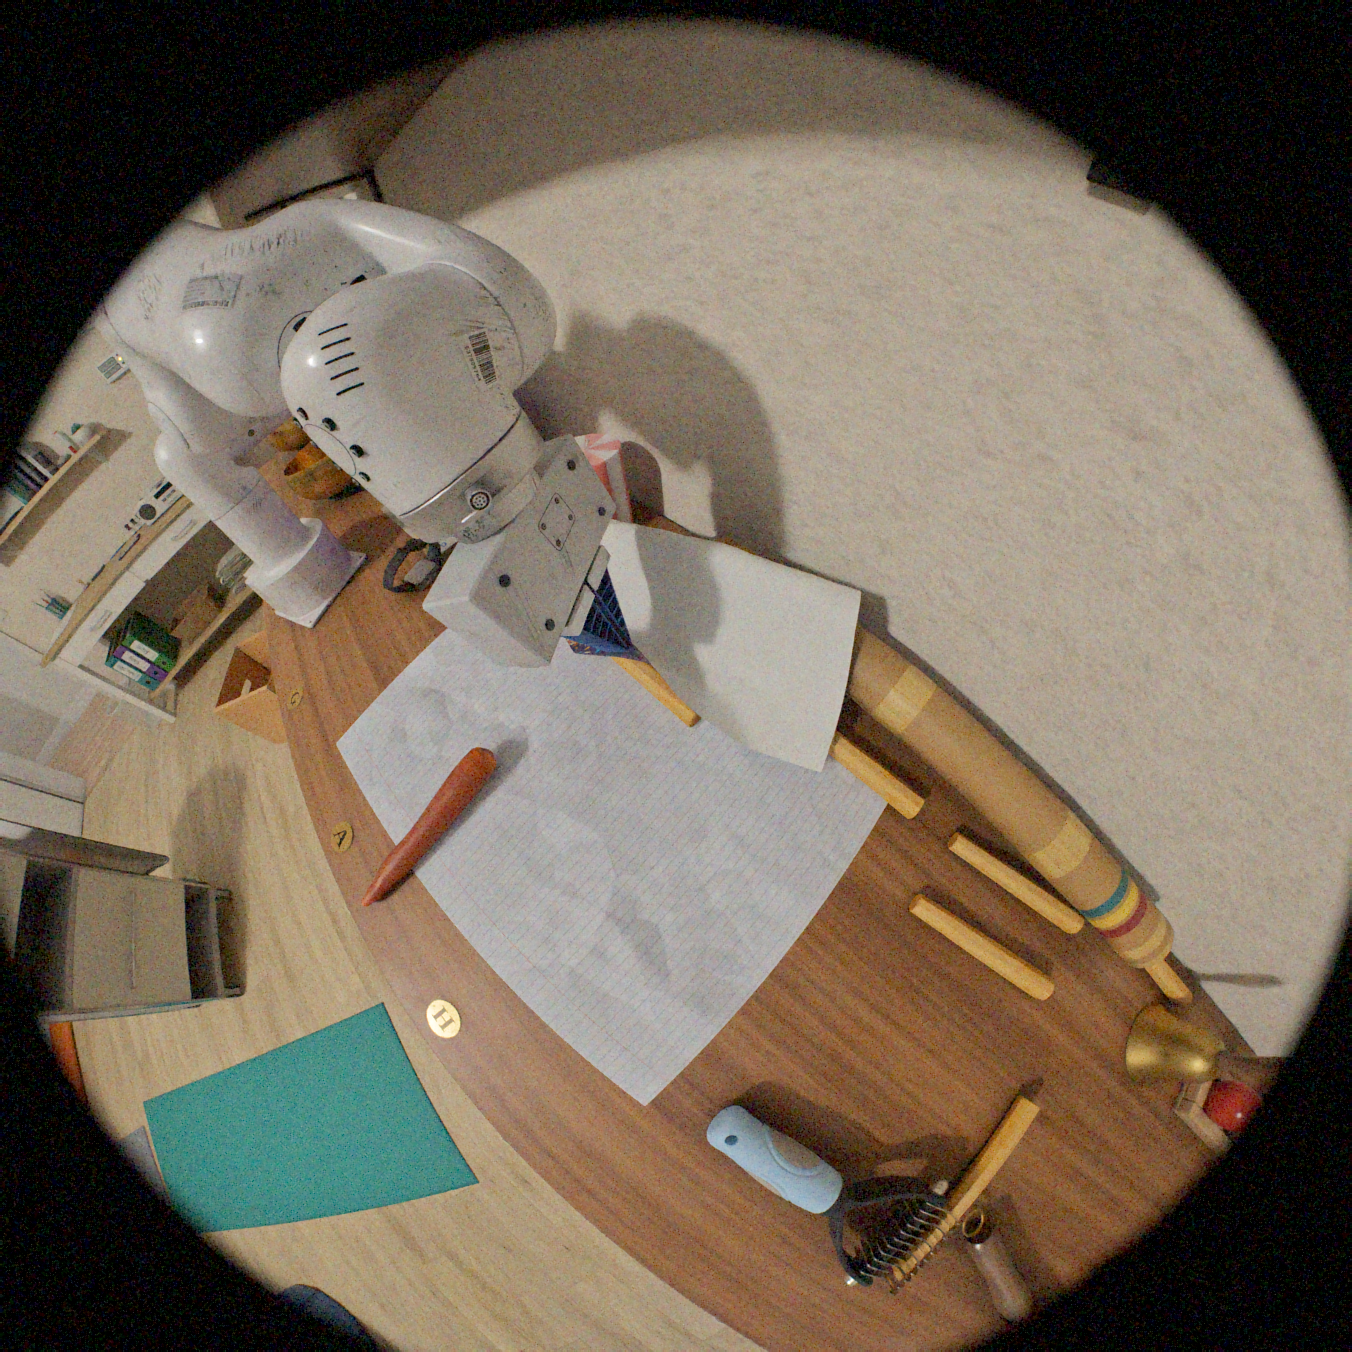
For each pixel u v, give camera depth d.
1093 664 0.171
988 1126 0.161
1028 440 0.130
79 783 1.142
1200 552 0.090
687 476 0.353
